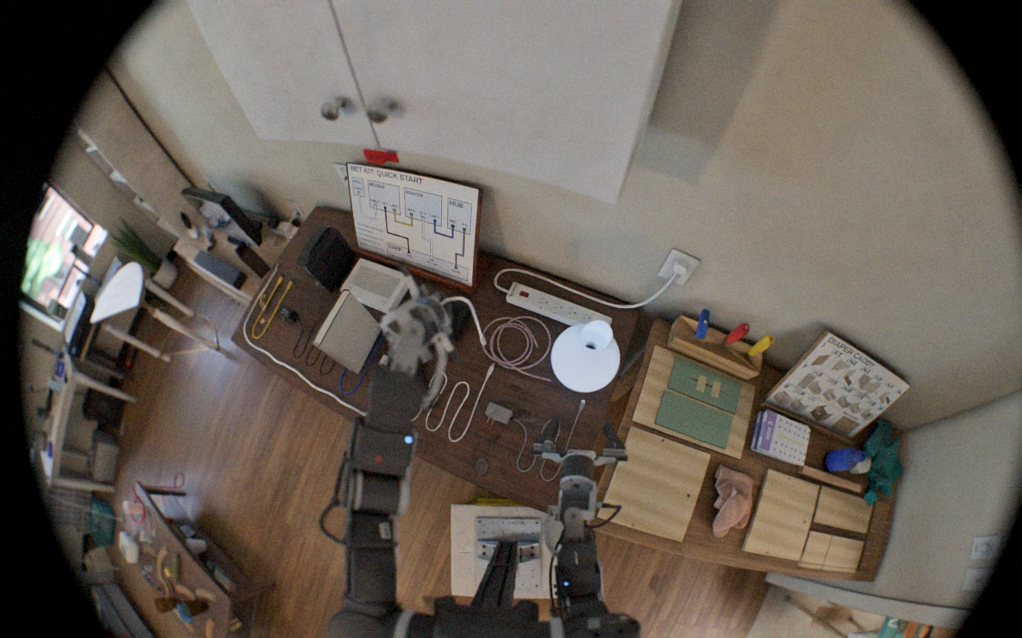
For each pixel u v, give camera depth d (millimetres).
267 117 425
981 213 192
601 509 787
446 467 831
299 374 895
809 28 205
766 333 838
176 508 1182
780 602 1239
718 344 877
